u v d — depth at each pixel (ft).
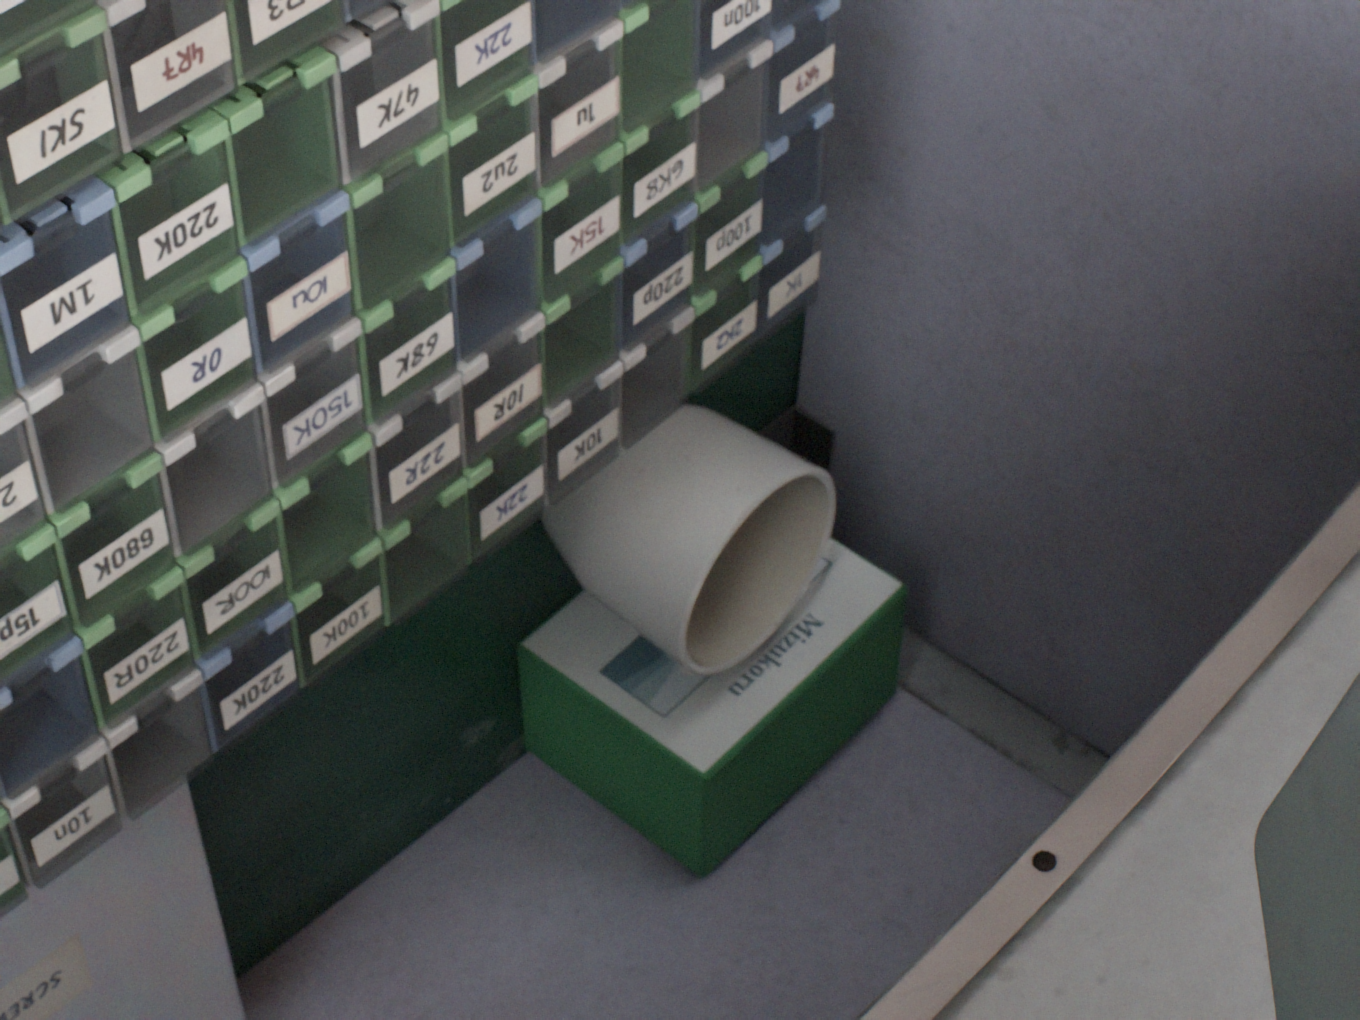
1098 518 2.169
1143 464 2.087
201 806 2.020
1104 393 2.085
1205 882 0.882
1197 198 1.887
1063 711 2.344
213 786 2.018
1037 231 2.055
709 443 2.079
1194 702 0.962
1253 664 0.974
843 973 2.159
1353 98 1.708
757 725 2.161
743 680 2.200
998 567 2.320
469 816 2.349
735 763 2.155
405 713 2.188
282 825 2.130
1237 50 1.779
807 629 2.234
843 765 2.355
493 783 2.379
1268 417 1.936
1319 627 0.978
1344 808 0.384
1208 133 1.844
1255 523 2.006
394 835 2.289
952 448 2.289
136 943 1.837
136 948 1.841
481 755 2.335
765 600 2.187
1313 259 1.816
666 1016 2.142
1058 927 0.875
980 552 2.331
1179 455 2.045
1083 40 1.904
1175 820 0.908
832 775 2.346
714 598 2.204
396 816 2.273
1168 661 2.182
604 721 2.215
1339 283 1.805
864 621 2.232
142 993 1.881
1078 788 2.298
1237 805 0.909
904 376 2.295
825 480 2.098
